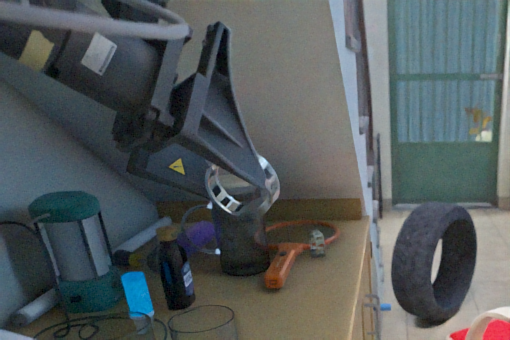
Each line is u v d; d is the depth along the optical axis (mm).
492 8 6481
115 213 1179
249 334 805
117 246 1185
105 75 357
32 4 319
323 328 821
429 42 6627
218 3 702
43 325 840
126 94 371
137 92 373
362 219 1420
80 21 211
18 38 324
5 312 843
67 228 825
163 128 372
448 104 6946
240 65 832
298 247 1131
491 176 4914
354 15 1674
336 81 879
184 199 1368
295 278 1020
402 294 2486
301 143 1087
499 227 4313
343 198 1387
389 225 4394
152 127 373
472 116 6983
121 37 360
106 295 883
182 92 384
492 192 4974
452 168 4883
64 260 846
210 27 386
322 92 910
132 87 370
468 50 6675
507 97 4436
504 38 4390
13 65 817
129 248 1151
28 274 897
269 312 877
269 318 856
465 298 2981
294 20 736
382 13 4128
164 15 296
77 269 855
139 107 380
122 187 1211
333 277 1023
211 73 378
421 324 2681
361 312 1156
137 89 372
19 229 878
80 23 211
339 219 1412
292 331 813
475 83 6846
